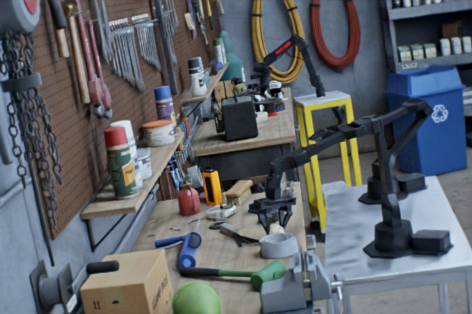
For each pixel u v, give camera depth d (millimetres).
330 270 2596
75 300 1855
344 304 3655
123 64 2990
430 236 2586
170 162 3574
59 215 1968
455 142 6623
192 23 5069
